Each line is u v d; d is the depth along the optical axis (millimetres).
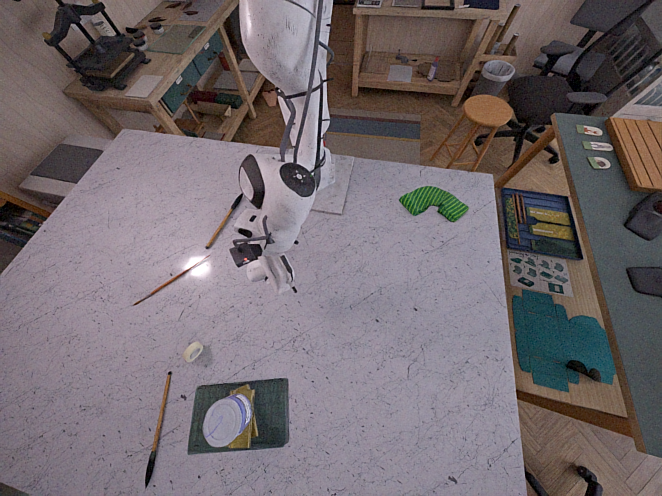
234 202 904
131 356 701
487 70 2231
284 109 625
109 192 989
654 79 1645
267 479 564
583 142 1117
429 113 2364
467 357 652
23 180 1304
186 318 741
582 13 1900
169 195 964
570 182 1041
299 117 443
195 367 679
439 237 815
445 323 693
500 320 689
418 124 2295
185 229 887
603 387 1151
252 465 576
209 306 754
